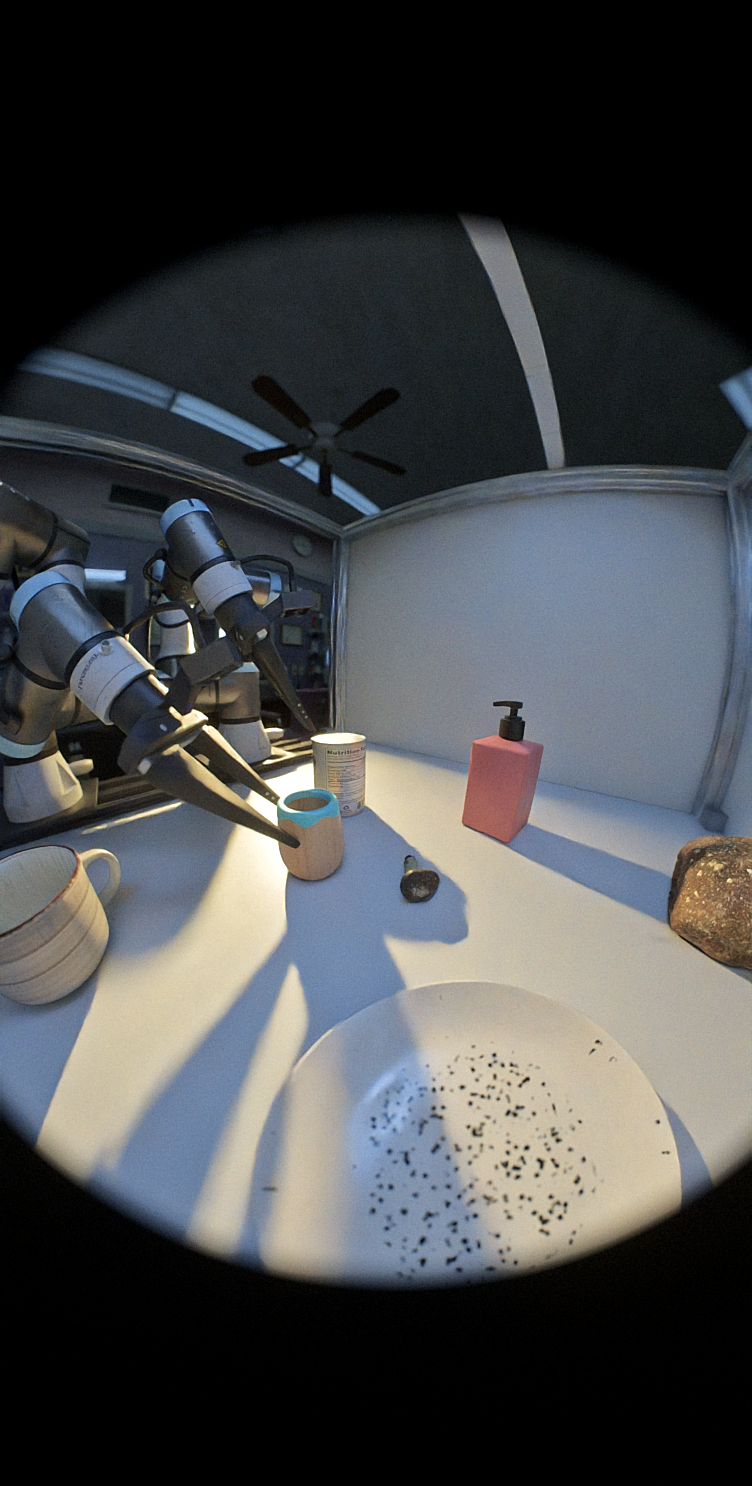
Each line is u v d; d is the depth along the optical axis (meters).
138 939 0.139
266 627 0.238
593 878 0.246
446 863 0.286
